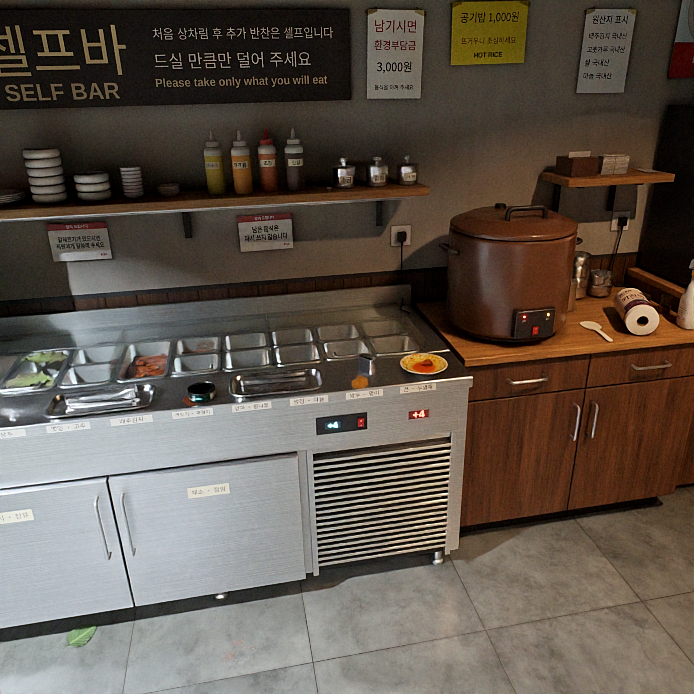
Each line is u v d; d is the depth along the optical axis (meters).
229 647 2.043
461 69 2.318
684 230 2.468
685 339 2.253
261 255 2.448
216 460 1.930
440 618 2.135
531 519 2.581
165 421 1.830
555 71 2.389
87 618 2.166
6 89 2.031
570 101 2.448
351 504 2.118
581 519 2.596
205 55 2.106
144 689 1.907
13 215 1.998
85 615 2.179
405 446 2.072
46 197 2.036
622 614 2.135
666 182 2.544
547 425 2.313
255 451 1.945
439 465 2.111
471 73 2.330
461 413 2.065
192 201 2.091
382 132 2.352
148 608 2.202
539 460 2.373
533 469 2.385
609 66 2.410
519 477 2.387
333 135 2.321
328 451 2.021
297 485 1.999
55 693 1.901
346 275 2.551
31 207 2.021
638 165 2.614
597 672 1.929
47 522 1.872
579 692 1.868
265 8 2.111
